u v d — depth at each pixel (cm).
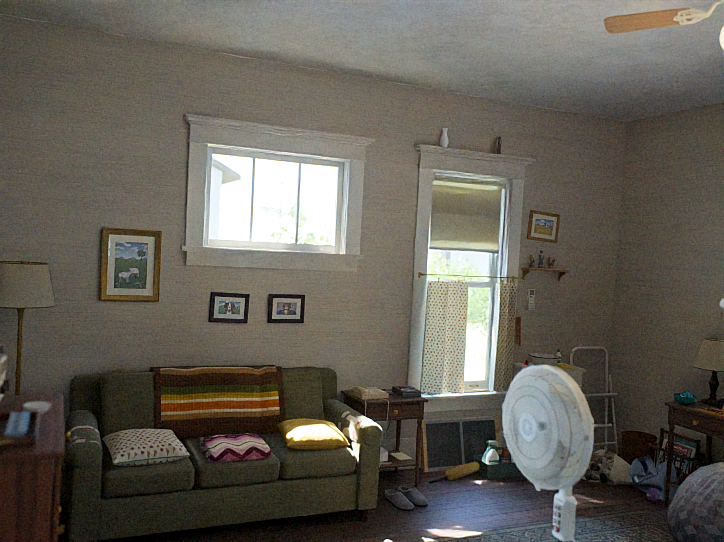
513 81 475.1
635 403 567.2
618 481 503.7
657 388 547.2
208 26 391.0
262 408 432.3
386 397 467.7
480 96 524.2
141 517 354.9
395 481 486.3
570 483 240.3
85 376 409.7
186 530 386.2
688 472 486.9
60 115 406.2
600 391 592.2
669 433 464.9
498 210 544.5
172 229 436.2
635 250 572.6
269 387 435.2
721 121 503.2
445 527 409.8
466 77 470.9
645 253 562.8
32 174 401.9
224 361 454.9
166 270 436.1
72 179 410.7
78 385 405.0
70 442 349.3
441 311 507.4
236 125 442.8
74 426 371.8
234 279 454.5
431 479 494.9
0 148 394.5
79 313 416.5
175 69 431.5
